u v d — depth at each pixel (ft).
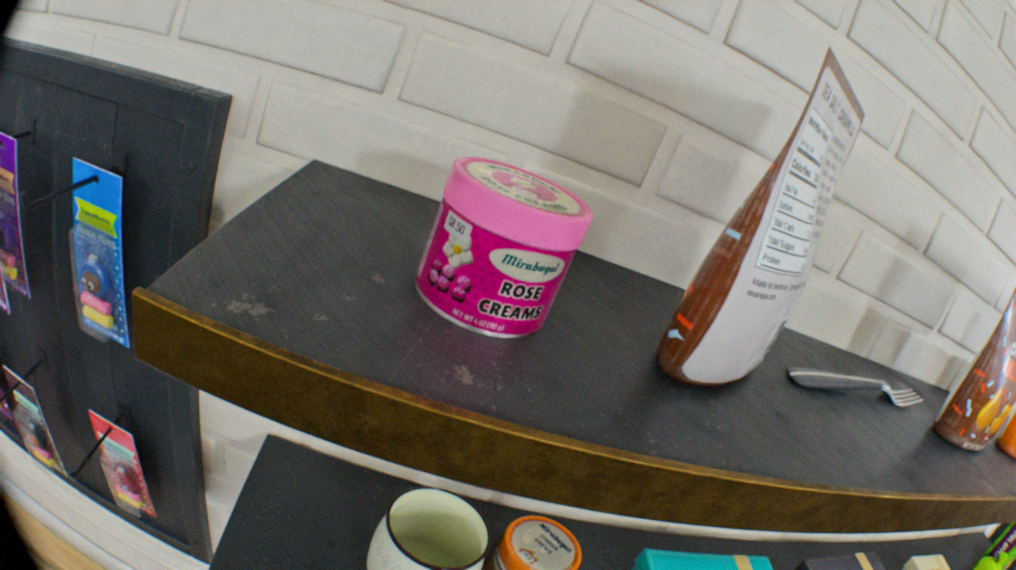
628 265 1.446
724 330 0.870
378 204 1.149
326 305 0.729
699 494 0.701
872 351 1.643
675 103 1.274
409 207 1.205
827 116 0.829
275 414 0.605
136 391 1.468
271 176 1.285
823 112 0.800
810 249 0.964
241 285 0.676
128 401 1.486
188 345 0.560
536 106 1.267
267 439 1.581
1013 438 1.292
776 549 1.984
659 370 0.954
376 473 1.679
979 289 1.583
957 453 1.140
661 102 1.276
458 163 0.831
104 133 1.109
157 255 1.274
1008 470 1.178
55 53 0.954
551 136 1.300
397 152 1.289
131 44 1.082
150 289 0.567
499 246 0.779
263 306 0.659
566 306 1.052
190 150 1.135
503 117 1.274
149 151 1.151
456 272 0.808
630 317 1.127
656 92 1.261
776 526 0.760
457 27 1.186
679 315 0.917
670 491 0.692
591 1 1.176
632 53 1.221
